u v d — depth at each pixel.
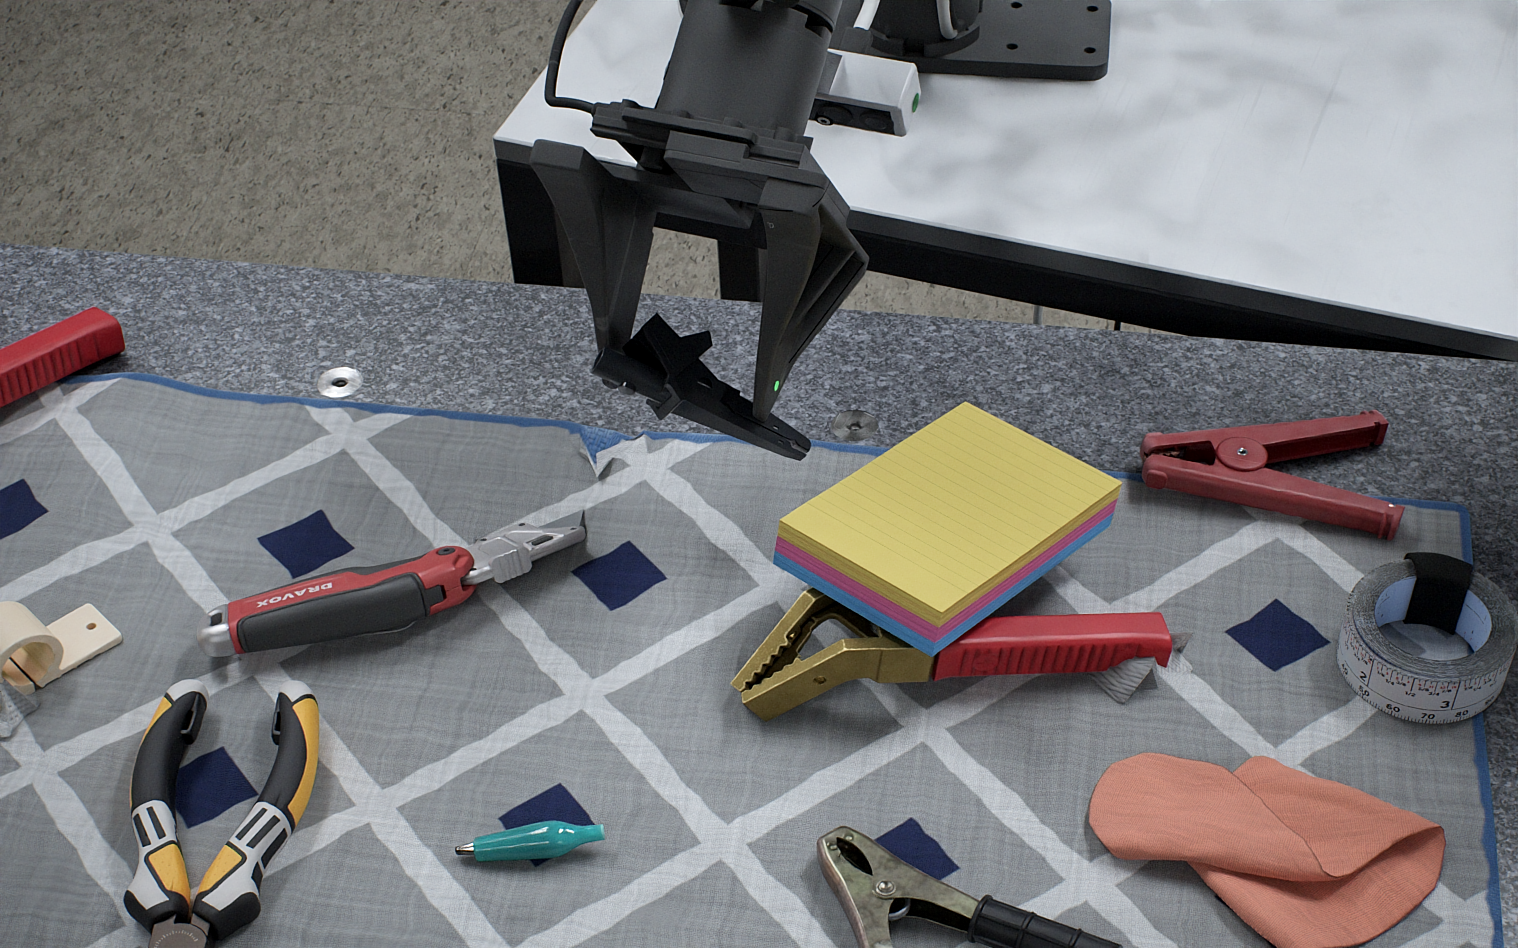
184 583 0.973
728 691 0.923
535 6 2.796
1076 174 1.176
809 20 0.904
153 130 2.638
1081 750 0.899
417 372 1.064
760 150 0.855
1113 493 0.937
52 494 1.006
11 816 0.889
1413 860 0.856
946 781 0.890
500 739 0.910
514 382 1.058
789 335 0.924
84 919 0.855
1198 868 0.852
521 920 0.850
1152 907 0.847
